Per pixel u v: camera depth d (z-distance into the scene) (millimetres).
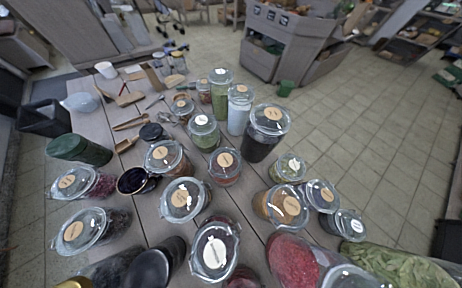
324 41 1444
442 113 1889
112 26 1021
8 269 792
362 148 1454
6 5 1917
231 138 530
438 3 2135
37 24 575
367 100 1966
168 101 633
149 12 3751
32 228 907
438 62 2919
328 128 1597
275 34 1580
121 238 334
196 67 2225
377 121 1717
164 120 557
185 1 3036
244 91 352
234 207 389
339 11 1398
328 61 1787
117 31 984
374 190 1193
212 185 421
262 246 341
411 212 1104
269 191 263
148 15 3635
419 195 1190
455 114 1893
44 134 1190
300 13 1481
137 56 869
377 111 1833
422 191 1213
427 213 1107
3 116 1272
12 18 2281
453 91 2235
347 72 2423
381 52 2840
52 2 560
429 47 2353
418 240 994
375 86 2202
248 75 2174
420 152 1468
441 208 1136
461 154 1387
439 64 2860
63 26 619
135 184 389
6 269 791
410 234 1013
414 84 2312
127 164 445
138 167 357
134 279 214
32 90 1674
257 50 1804
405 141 1548
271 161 481
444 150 1504
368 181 1239
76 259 832
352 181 1230
